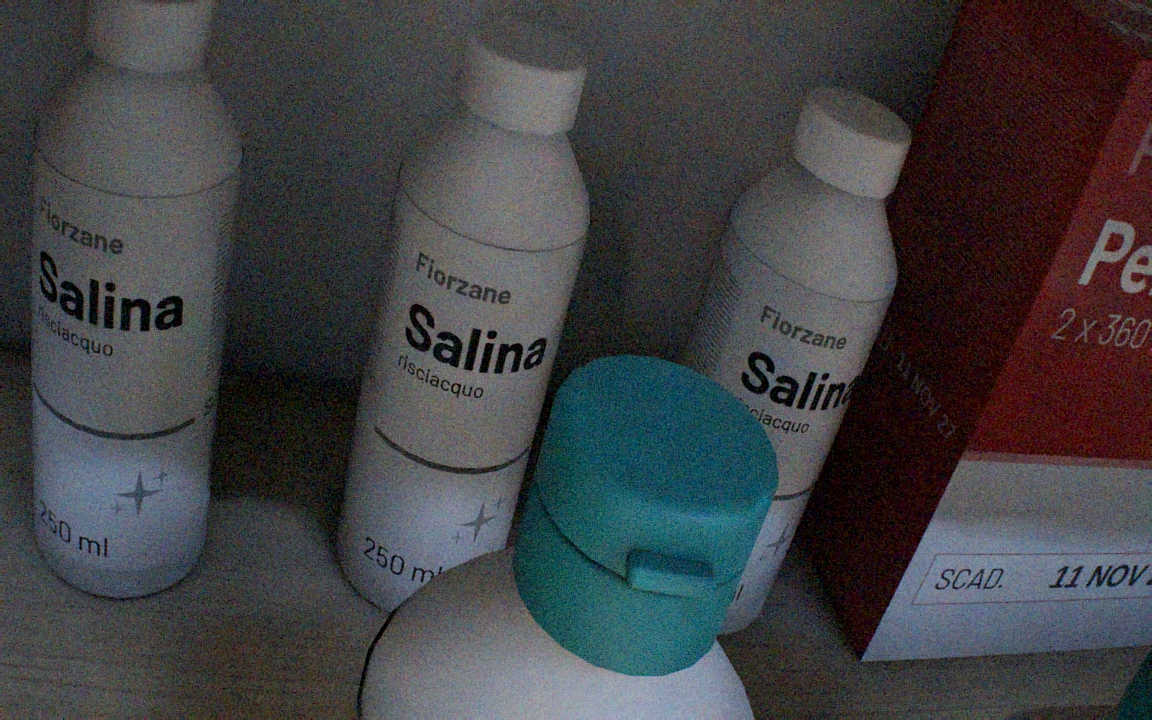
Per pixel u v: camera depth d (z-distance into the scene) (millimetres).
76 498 326
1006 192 354
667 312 475
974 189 369
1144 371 370
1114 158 318
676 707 154
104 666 328
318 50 391
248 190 413
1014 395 359
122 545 335
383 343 336
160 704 324
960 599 409
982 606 415
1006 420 365
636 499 135
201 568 367
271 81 394
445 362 325
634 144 433
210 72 388
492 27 309
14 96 378
